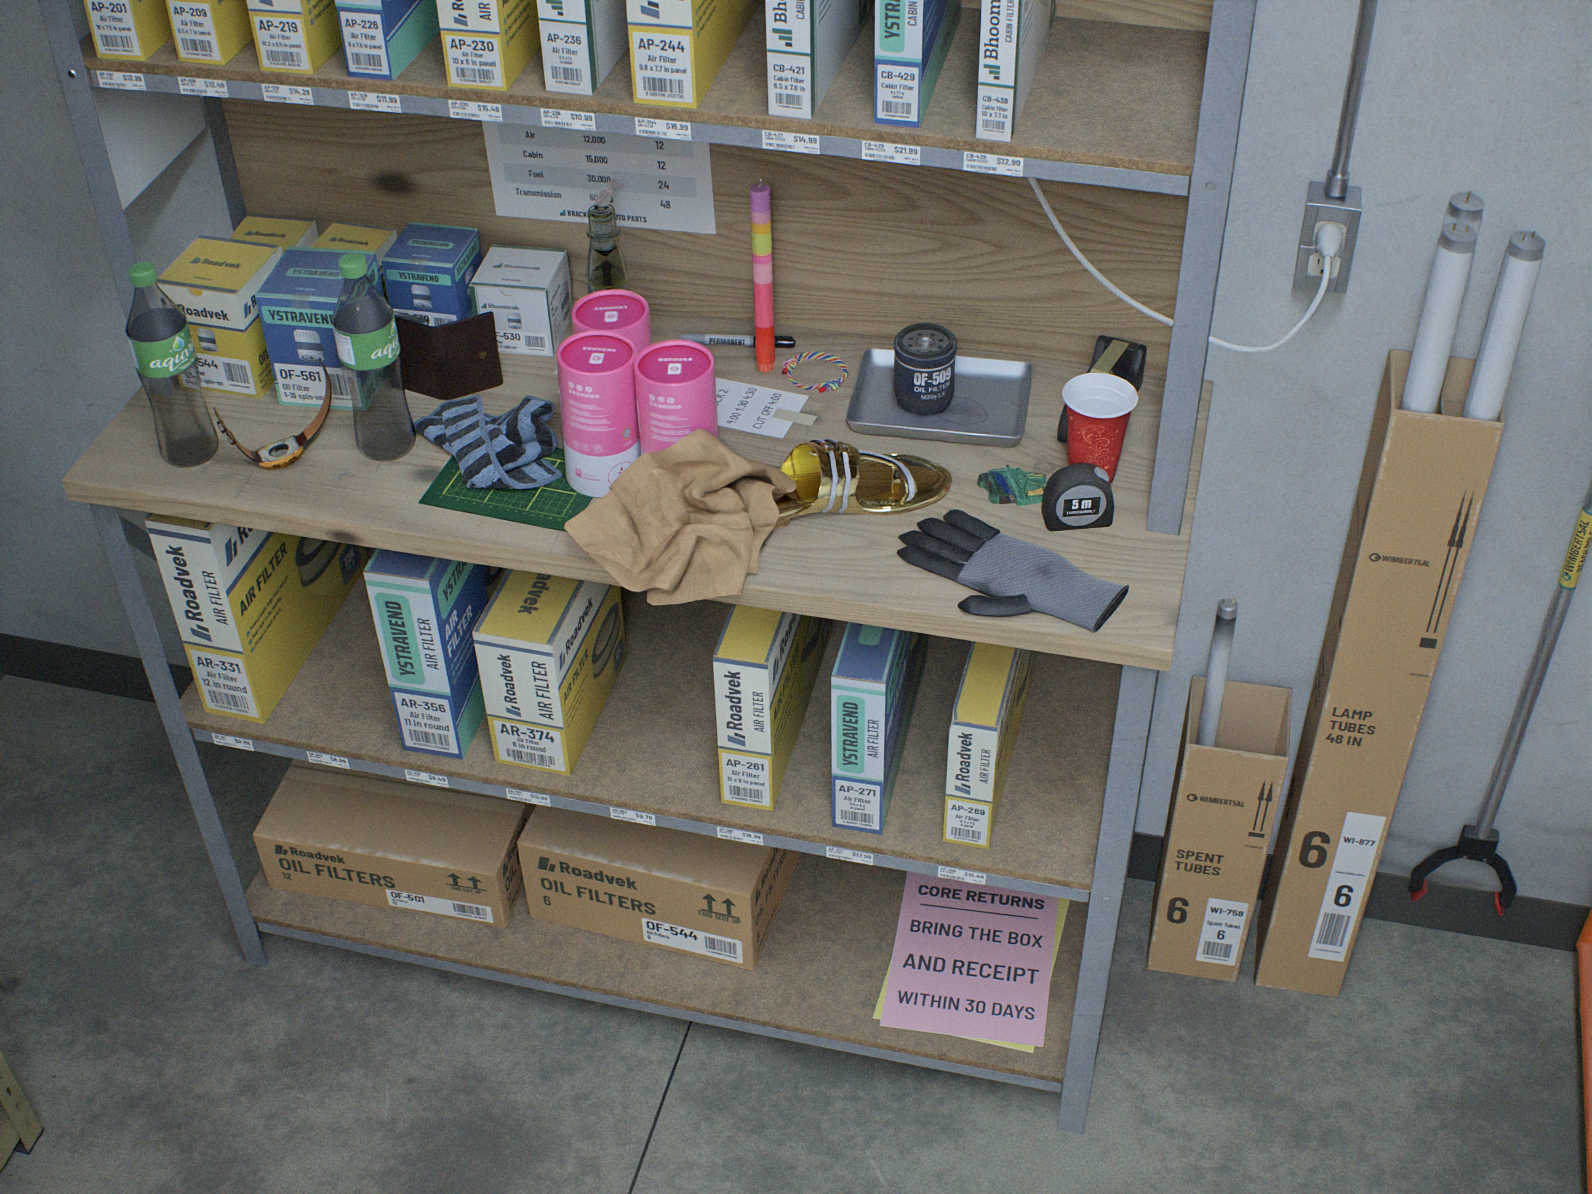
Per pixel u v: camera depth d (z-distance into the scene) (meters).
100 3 1.892
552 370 2.245
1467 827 2.574
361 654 2.475
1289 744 2.387
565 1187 2.453
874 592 1.945
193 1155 2.489
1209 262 1.780
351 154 2.292
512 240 2.321
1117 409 2.044
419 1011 2.663
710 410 1.987
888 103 1.770
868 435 2.141
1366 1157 2.463
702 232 2.246
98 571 2.945
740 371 2.237
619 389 1.974
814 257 2.233
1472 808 2.569
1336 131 1.974
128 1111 2.540
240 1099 2.555
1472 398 1.978
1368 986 2.668
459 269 2.235
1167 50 1.899
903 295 2.238
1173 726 2.604
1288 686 2.505
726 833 2.268
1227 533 2.362
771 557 1.988
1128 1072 2.572
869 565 1.976
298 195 2.353
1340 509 2.296
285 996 2.683
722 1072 2.583
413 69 1.893
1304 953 2.607
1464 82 1.903
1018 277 2.183
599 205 2.185
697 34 1.778
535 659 2.186
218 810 2.949
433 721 2.297
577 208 2.265
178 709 2.367
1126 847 2.109
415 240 2.256
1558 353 2.081
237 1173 2.469
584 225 2.223
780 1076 2.577
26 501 2.877
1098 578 1.956
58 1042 2.624
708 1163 2.478
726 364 2.248
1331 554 2.344
